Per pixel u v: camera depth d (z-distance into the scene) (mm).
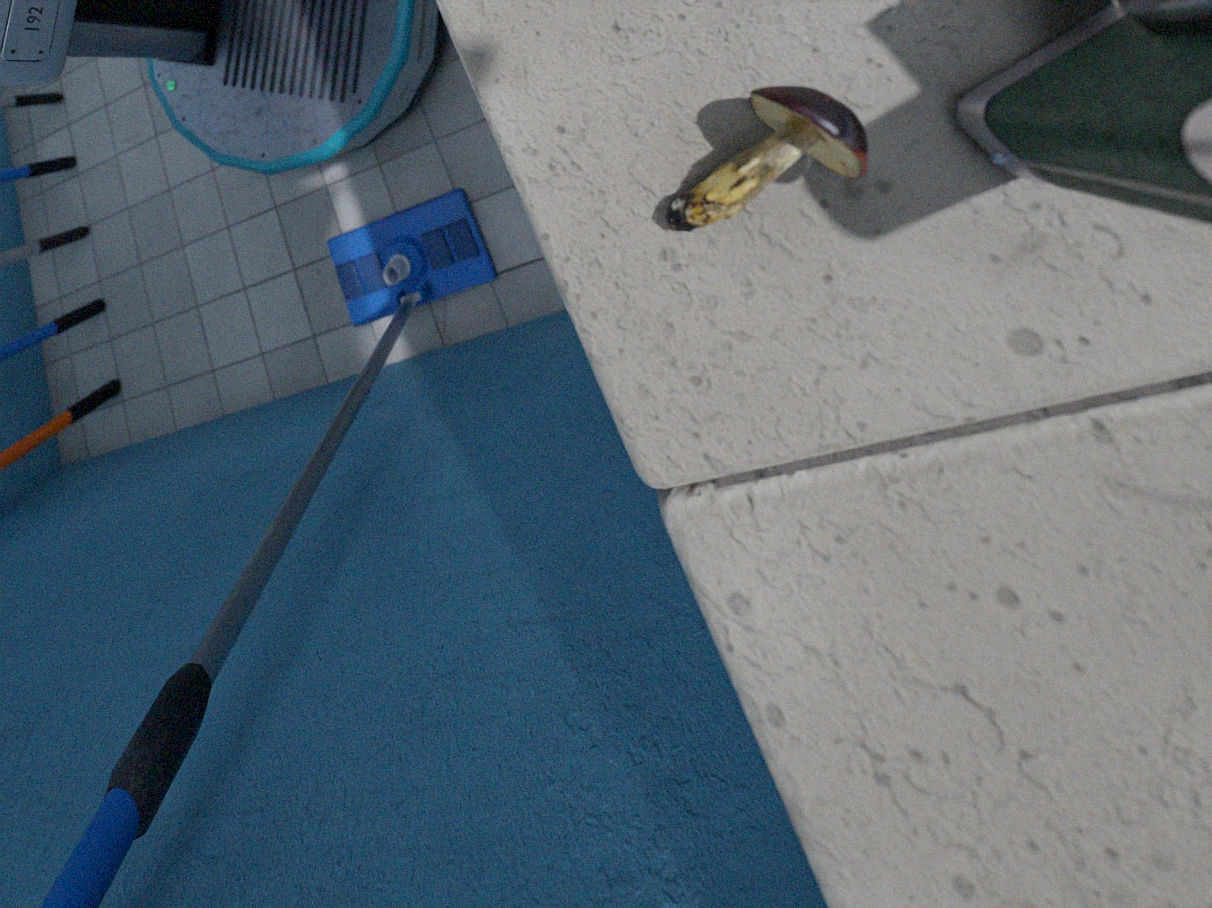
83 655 585
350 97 856
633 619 384
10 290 1303
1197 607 125
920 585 141
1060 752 128
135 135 1316
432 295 987
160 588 644
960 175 151
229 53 945
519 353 850
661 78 180
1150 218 137
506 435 656
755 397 158
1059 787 127
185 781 404
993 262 146
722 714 312
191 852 356
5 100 1278
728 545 155
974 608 137
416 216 1020
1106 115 106
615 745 318
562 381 721
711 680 330
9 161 1435
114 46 769
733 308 163
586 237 180
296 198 1146
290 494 552
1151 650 126
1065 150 117
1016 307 143
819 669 144
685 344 166
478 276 965
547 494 535
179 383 1170
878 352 151
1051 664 131
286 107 892
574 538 471
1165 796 122
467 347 953
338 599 514
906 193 154
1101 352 136
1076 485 134
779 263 161
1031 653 132
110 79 1371
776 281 161
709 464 159
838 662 143
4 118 1473
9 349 1071
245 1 950
